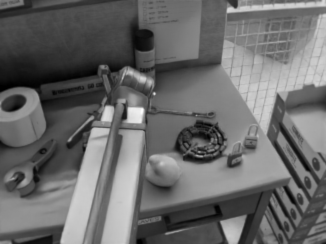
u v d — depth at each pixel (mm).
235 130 1088
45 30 1103
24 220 858
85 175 551
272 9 1330
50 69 1200
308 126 1420
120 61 1246
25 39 1105
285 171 967
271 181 943
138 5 1123
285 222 1508
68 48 1165
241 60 2973
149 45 1126
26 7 870
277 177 952
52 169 982
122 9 1120
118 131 585
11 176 910
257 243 1730
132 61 1257
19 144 1038
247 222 1167
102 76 824
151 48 1139
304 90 1449
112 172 551
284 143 1431
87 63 1220
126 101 629
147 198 911
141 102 701
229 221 1862
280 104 1417
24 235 847
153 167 881
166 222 955
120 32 1172
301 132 1297
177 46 1258
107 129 620
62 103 1190
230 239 1782
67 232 480
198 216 1016
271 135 1538
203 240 1435
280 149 1473
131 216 503
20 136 1020
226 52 3063
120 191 529
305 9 1361
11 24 1059
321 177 1193
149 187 937
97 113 1115
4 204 892
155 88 1242
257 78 2787
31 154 1022
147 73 1191
